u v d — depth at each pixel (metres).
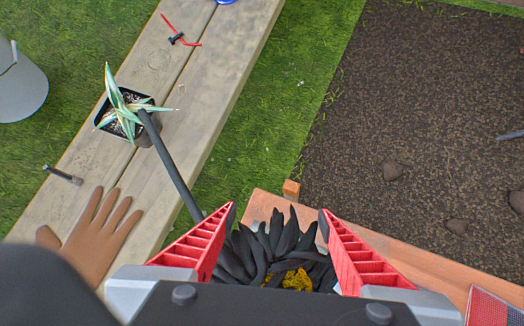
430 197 1.076
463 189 1.075
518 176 1.074
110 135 0.752
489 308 0.377
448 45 1.241
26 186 1.220
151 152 0.729
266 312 0.083
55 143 1.266
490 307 0.378
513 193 1.036
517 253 1.006
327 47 1.290
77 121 1.288
